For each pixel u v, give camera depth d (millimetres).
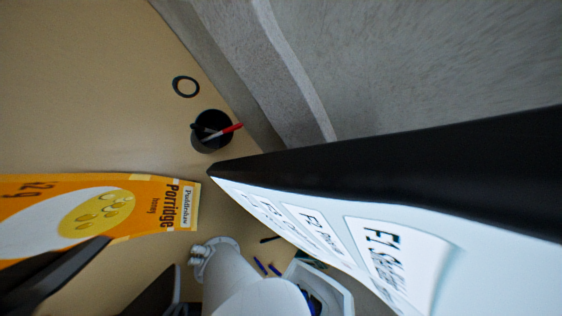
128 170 185
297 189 57
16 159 156
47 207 146
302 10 126
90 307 176
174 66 238
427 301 75
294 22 136
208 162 297
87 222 156
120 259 182
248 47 150
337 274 712
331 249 127
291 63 155
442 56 108
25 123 160
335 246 105
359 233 57
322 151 58
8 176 139
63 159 164
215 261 214
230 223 320
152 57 218
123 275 185
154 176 176
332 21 120
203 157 289
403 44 110
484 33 101
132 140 190
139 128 196
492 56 105
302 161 61
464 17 99
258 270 357
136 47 209
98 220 158
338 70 156
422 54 110
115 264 180
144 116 201
